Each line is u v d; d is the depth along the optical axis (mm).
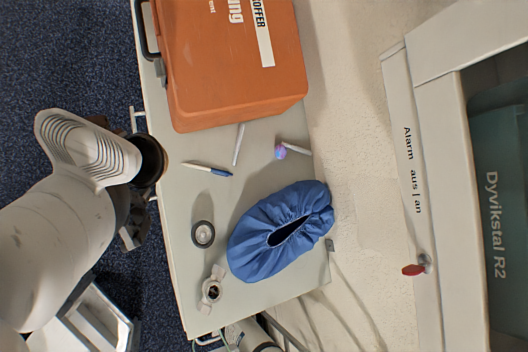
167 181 732
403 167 349
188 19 610
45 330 752
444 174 284
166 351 1457
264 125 836
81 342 788
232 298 783
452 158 273
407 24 510
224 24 640
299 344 898
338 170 782
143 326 1421
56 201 199
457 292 288
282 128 857
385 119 602
